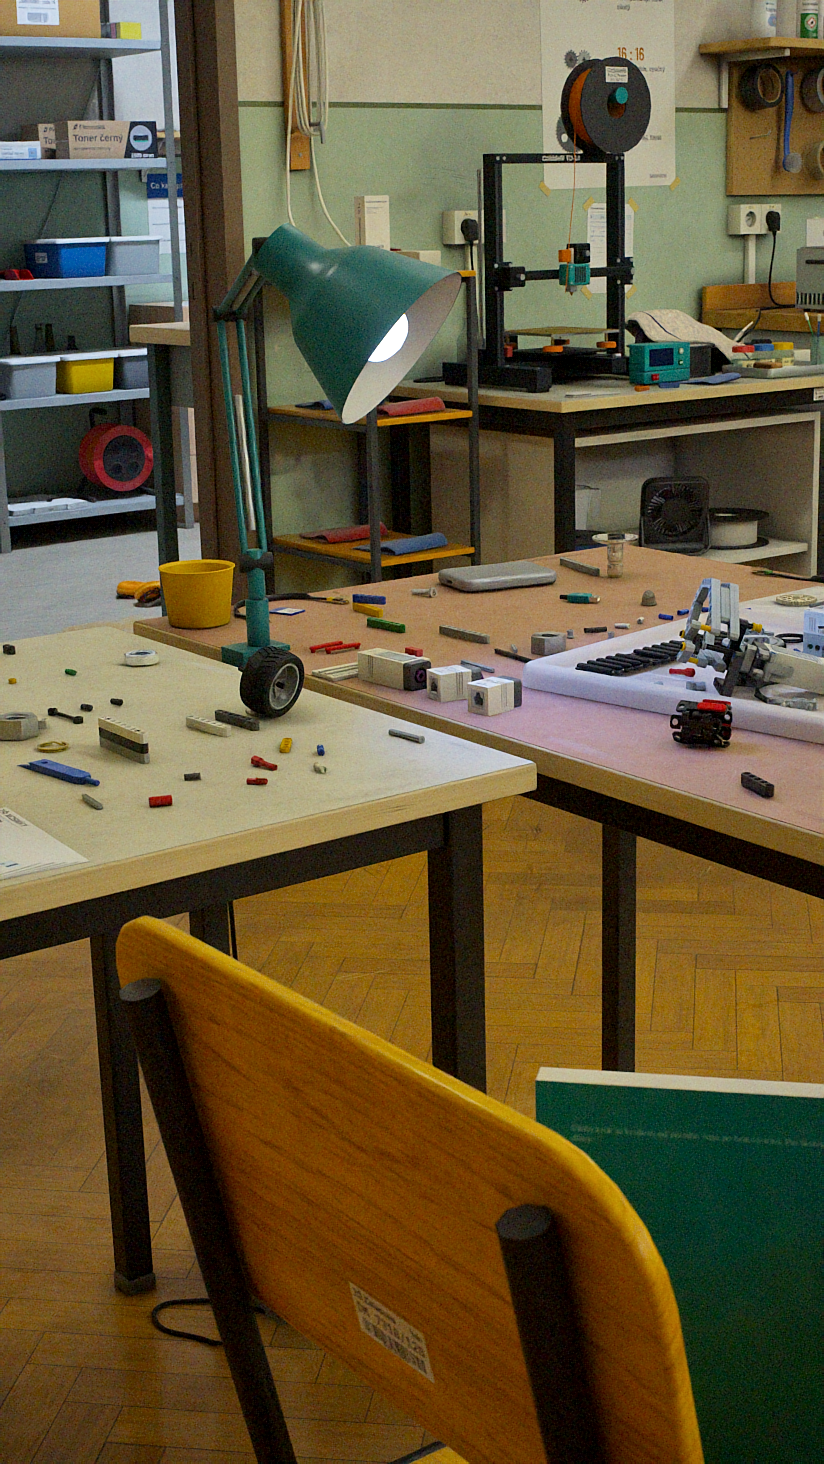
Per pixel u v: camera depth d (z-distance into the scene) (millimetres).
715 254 4909
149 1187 2345
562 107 4073
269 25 4036
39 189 7125
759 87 4855
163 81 6812
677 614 1983
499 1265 697
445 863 1484
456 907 1490
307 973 2995
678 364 4155
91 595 6013
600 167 4633
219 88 3989
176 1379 1953
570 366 4170
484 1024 1532
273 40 4049
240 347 1856
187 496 7203
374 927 3180
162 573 1966
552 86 4501
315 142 4158
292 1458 945
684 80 4736
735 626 1588
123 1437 1860
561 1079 1006
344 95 4177
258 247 1616
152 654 1816
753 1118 988
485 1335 729
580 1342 670
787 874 1368
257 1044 796
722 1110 991
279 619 2006
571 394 3902
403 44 4239
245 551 1838
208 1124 876
